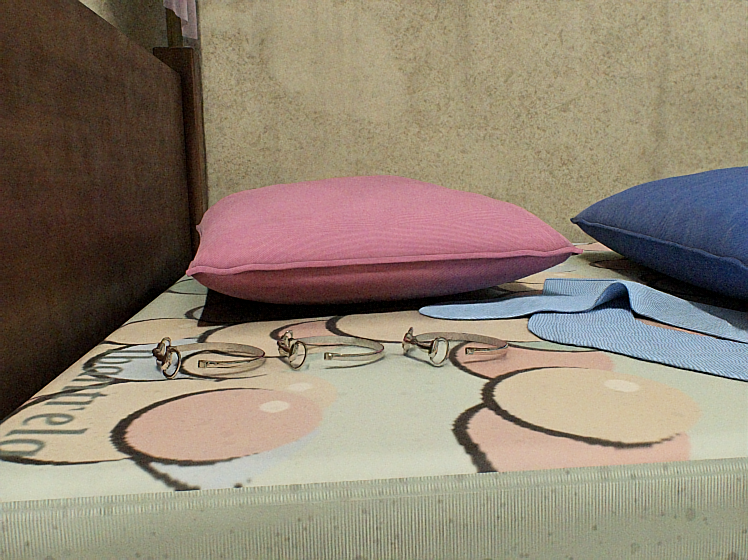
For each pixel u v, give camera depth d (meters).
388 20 1.186
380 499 0.315
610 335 0.524
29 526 0.303
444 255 0.618
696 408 0.373
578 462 0.325
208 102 1.179
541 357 0.480
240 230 0.598
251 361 0.464
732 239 0.551
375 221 0.623
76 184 0.593
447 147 1.222
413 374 0.448
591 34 1.217
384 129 1.209
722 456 0.329
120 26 1.151
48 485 0.308
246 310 0.674
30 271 0.491
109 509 0.306
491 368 0.457
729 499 0.328
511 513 0.320
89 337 0.611
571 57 1.220
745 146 1.267
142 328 0.605
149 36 1.157
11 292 0.459
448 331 0.565
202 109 1.179
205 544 0.311
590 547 0.325
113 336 0.579
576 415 0.367
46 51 0.537
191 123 1.105
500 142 1.229
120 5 1.147
